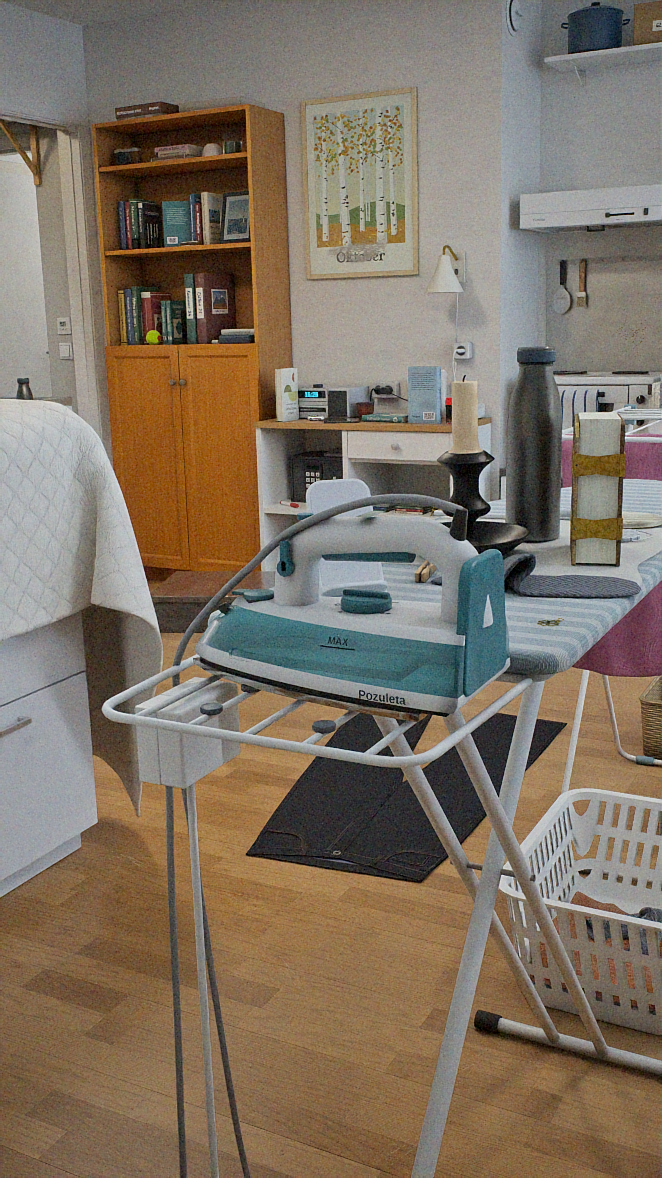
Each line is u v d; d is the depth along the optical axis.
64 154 5.334
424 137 4.617
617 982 1.908
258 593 0.955
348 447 4.623
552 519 1.401
